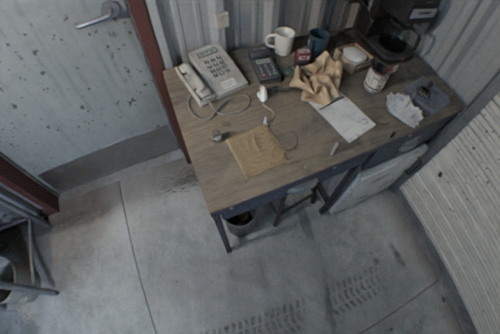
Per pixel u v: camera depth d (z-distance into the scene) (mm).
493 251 882
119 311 1190
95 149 1327
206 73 872
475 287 1013
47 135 1092
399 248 1334
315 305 1212
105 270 1293
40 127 1035
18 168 1140
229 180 727
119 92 1097
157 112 1305
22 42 699
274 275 1292
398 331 1116
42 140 1100
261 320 1184
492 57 714
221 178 730
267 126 814
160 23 795
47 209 1375
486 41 710
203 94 827
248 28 983
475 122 837
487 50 723
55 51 796
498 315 868
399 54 958
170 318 1185
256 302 1228
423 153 1116
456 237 1093
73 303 1193
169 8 787
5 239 1347
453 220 1086
